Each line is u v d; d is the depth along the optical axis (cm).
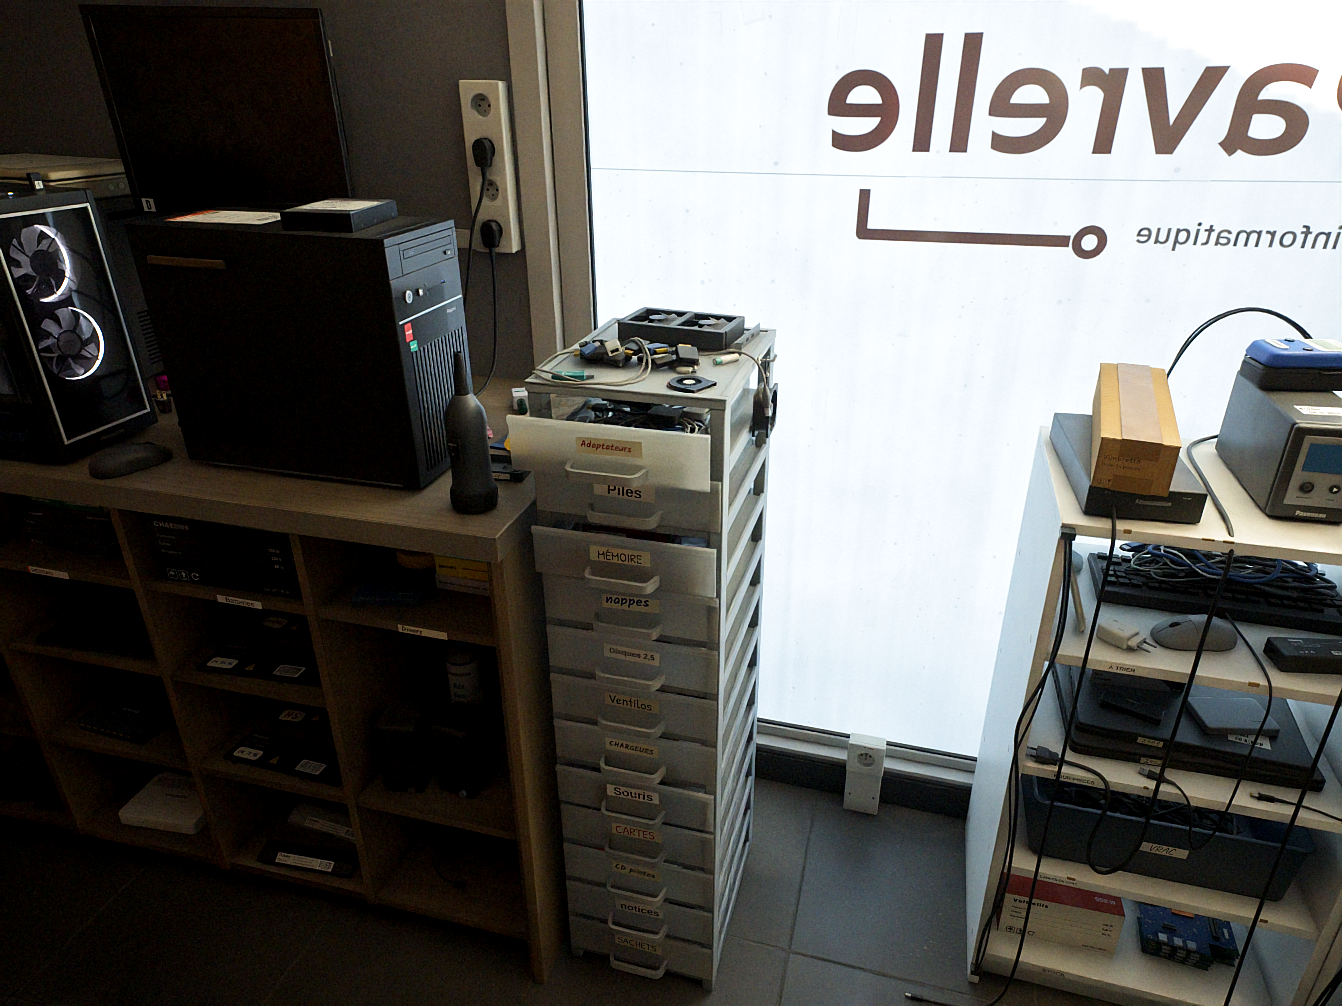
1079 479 130.0
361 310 124.1
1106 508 125.4
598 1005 163.1
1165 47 136.6
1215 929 163.6
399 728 157.1
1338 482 121.0
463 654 174.4
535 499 134.2
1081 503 127.7
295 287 125.3
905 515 180.2
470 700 178.6
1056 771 143.5
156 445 146.5
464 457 125.5
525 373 185.4
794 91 152.5
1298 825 136.1
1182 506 123.2
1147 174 144.1
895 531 182.2
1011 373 162.7
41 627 173.4
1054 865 154.2
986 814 167.3
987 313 159.4
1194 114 139.2
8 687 192.6
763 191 160.7
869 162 154.0
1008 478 171.2
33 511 161.4
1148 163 143.4
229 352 133.1
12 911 182.7
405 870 179.1
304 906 182.5
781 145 156.6
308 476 141.4
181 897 184.9
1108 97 141.1
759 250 165.4
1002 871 152.1
